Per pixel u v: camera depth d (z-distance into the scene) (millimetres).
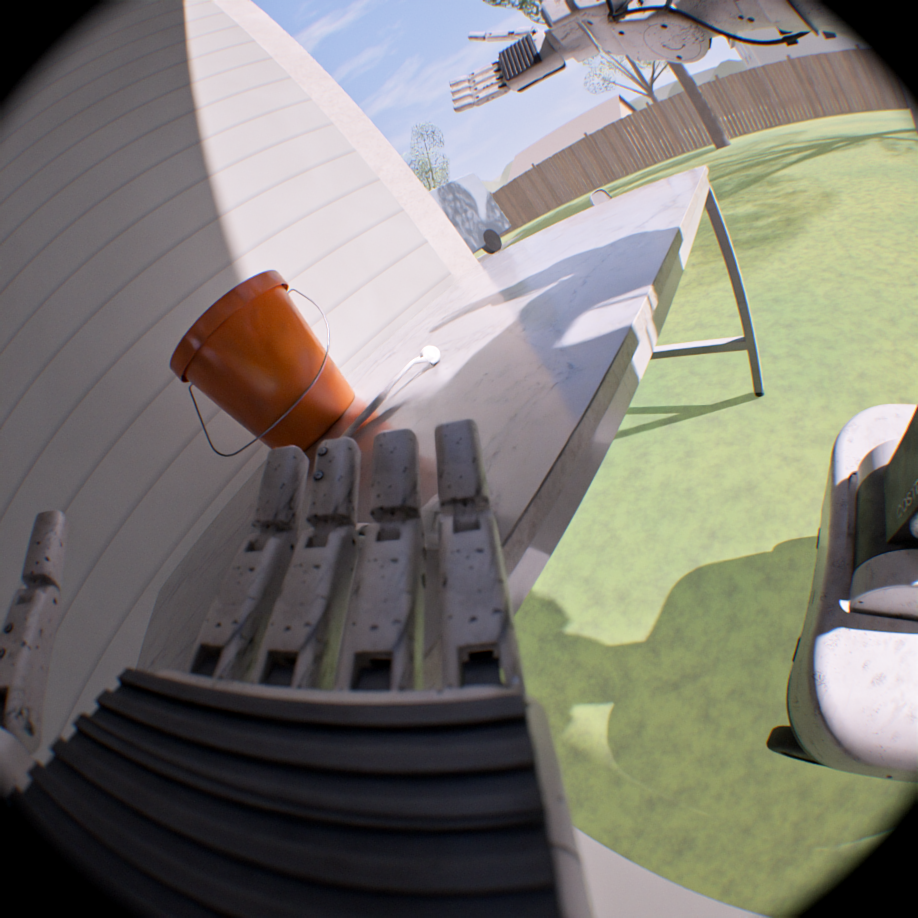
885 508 198
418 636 67
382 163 1028
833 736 143
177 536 733
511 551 162
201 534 774
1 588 371
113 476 627
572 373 231
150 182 584
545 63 268
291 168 840
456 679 54
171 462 726
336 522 96
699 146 6529
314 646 62
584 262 423
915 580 132
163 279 671
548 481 176
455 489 95
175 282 693
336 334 991
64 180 397
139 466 672
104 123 414
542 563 192
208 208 712
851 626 197
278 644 62
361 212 1003
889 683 125
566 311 324
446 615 66
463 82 348
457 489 95
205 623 66
